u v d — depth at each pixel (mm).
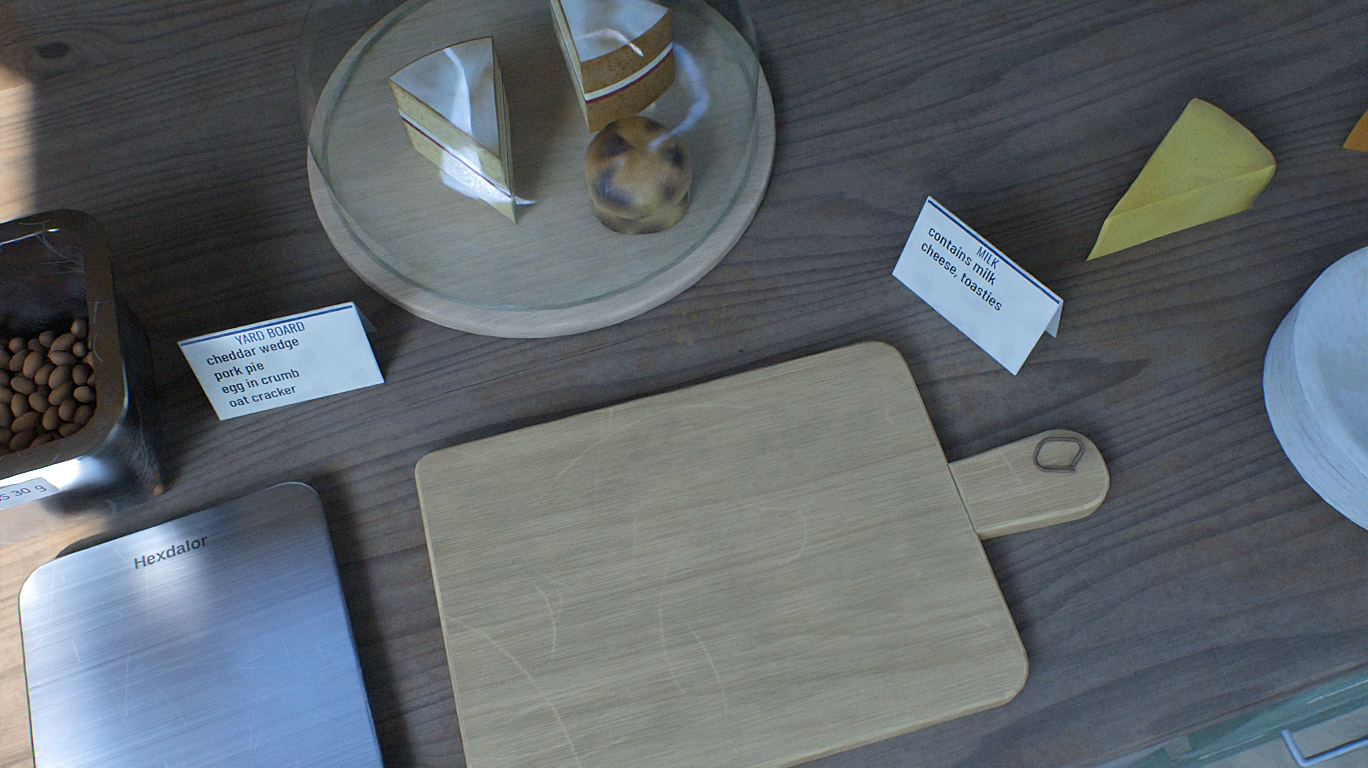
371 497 677
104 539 670
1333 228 744
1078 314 720
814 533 640
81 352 700
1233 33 822
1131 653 622
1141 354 706
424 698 622
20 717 624
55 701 609
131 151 802
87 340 711
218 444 696
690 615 621
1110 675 617
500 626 621
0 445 667
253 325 661
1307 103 791
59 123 816
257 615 628
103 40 821
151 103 822
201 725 601
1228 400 690
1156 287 727
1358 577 638
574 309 714
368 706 604
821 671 605
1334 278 664
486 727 596
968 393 697
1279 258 735
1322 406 627
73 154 802
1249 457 673
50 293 689
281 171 790
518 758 589
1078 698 612
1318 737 1471
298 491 661
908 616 617
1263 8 832
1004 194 764
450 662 613
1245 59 811
